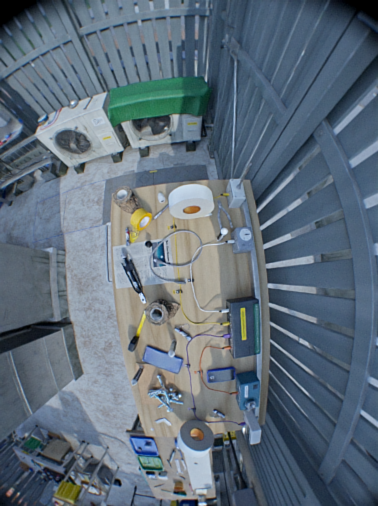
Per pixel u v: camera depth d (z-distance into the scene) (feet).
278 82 0.999
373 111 0.413
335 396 0.971
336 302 1.129
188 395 1.739
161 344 1.779
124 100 2.514
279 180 1.807
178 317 1.799
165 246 1.841
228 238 1.854
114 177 4.590
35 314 3.030
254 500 0.719
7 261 2.342
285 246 1.976
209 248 1.845
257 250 1.849
